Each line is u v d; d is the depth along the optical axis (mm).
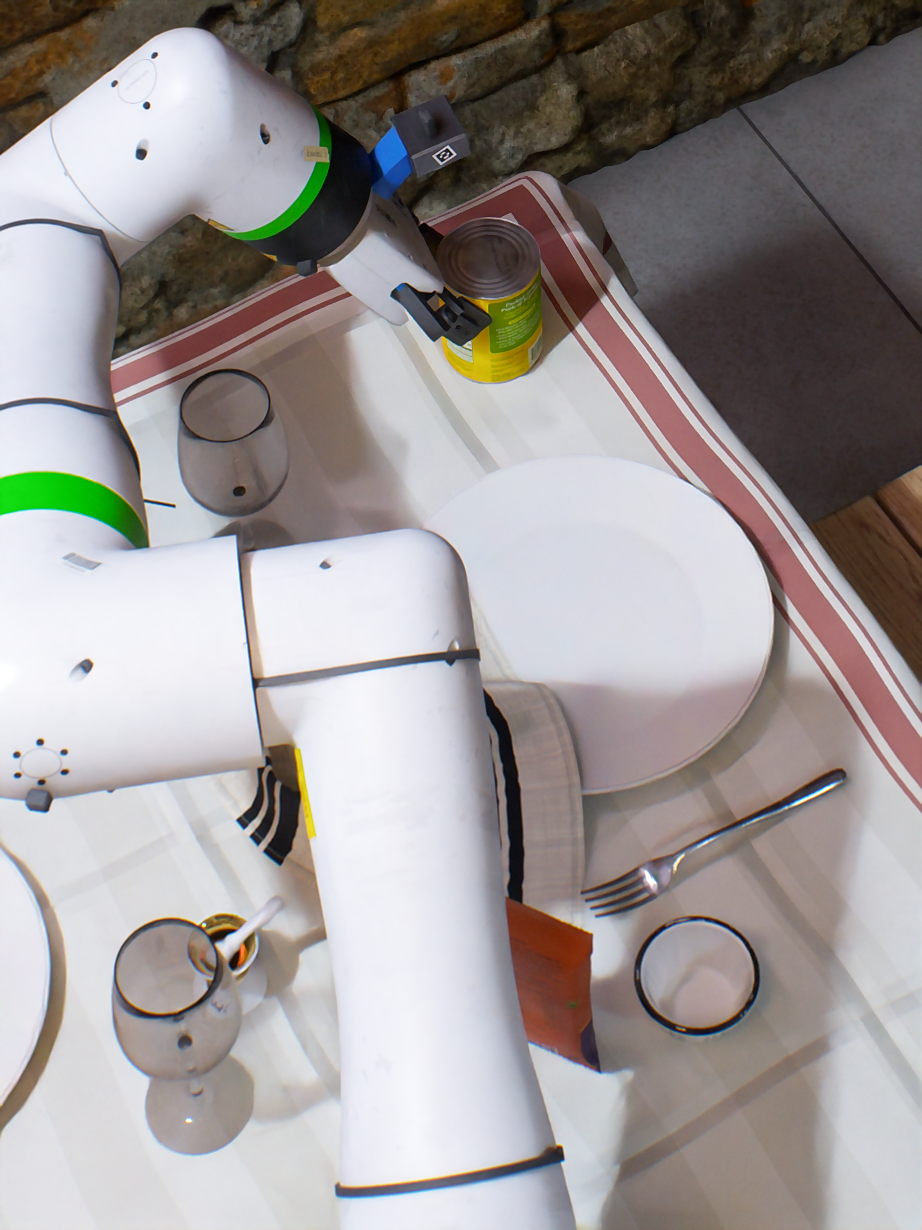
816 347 3196
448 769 1584
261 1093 1873
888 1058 1887
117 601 1583
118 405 2220
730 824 1979
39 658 1565
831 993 1916
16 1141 1853
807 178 3352
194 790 2012
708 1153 1847
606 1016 1906
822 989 1918
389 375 2240
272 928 1946
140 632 1573
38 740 1563
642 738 2025
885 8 3450
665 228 3305
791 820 1997
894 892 1962
